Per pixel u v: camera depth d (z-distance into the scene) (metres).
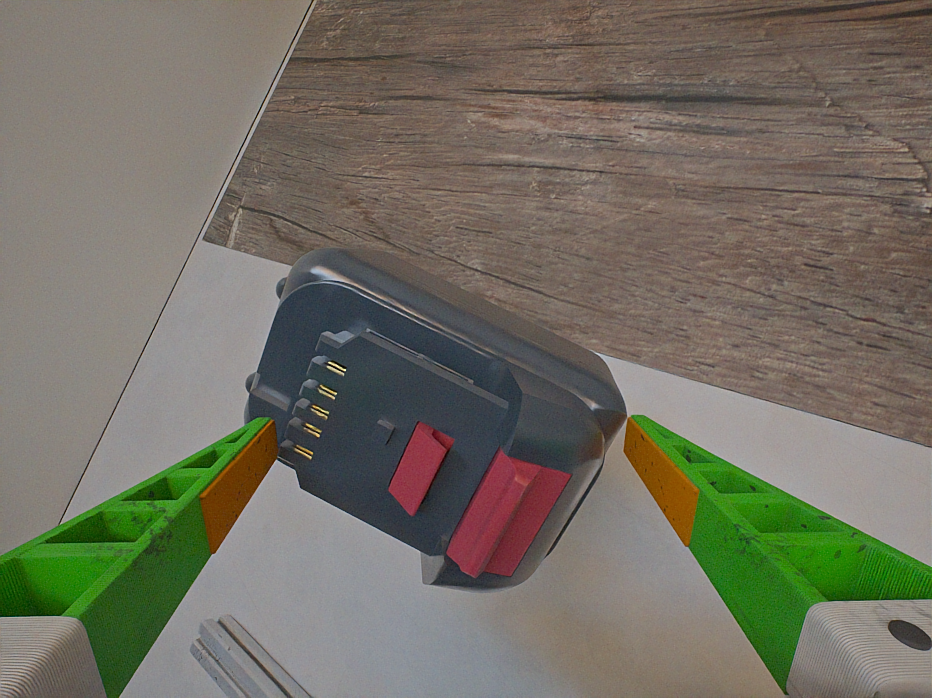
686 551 0.201
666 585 0.201
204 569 0.326
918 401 0.178
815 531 0.090
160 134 0.404
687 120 0.253
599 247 0.256
